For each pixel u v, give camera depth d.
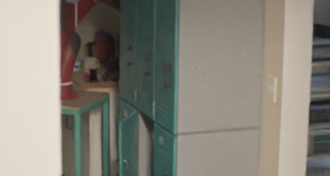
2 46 2.117
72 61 4.714
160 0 3.975
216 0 3.839
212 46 3.877
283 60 3.793
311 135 4.546
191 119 3.913
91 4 5.035
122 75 4.652
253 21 3.924
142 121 4.472
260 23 3.939
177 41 3.817
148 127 4.491
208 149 3.974
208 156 3.982
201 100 3.911
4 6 2.099
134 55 4.418
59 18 4.665
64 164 5.921
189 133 3.923
